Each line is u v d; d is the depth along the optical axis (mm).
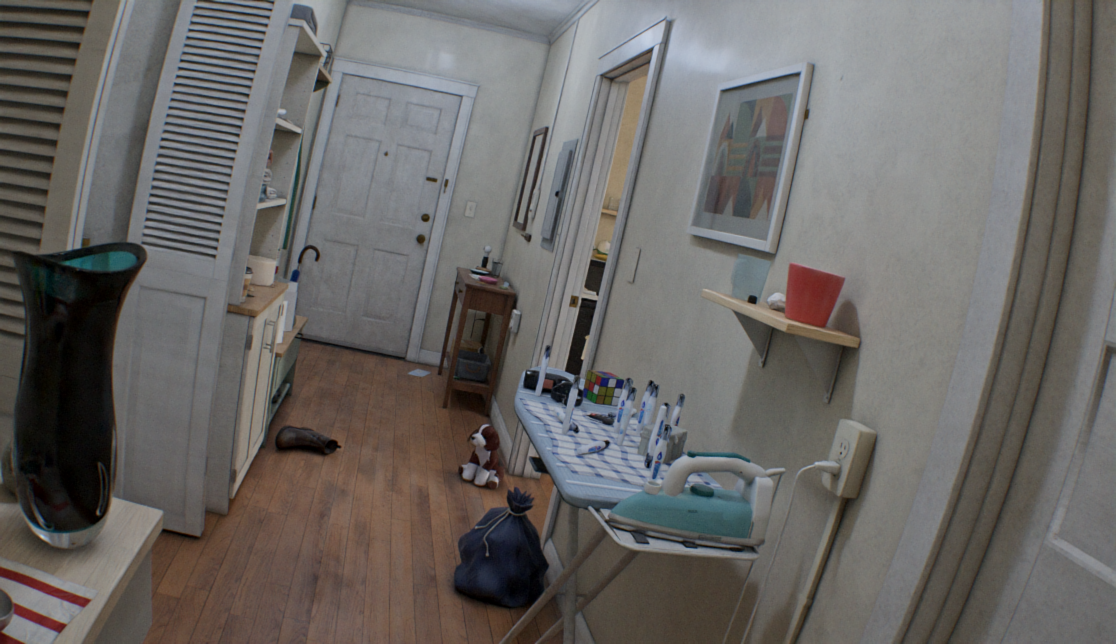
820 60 1648
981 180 1062
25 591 665
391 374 5680
